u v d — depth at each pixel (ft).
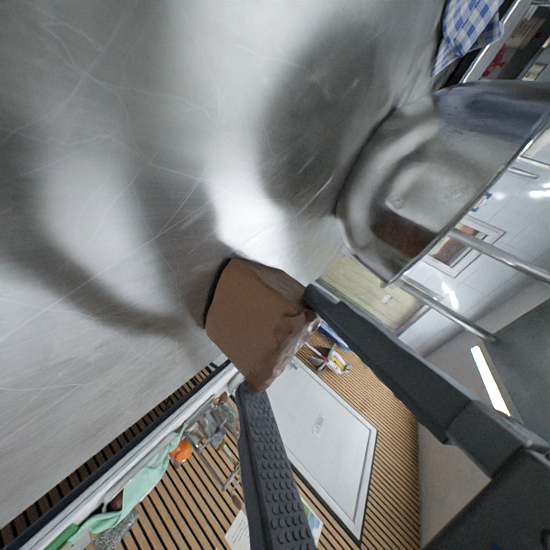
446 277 8.892
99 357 0.307
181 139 0.213
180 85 0.185
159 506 3.983
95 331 0.273
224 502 4.335
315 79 0.310
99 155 0.170
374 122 0.595
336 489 5.211
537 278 1.431
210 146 0.242
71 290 0.218
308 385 7.274
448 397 0.191
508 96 0.440
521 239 7.354
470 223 8.000
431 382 0.205
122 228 0.220
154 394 0.540
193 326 0.481
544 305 1.484
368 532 4.810
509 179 7.129
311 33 0.257
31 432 0.292
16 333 0.202
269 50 0.228
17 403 0.248
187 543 3.789
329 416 6.657
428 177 0.482
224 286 0.423
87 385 0.323
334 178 0.615
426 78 0.726
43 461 0.351
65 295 0.216
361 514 4.961
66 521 2.049
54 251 0.186
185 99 0.194
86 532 2.767
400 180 0.521
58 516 2.062
